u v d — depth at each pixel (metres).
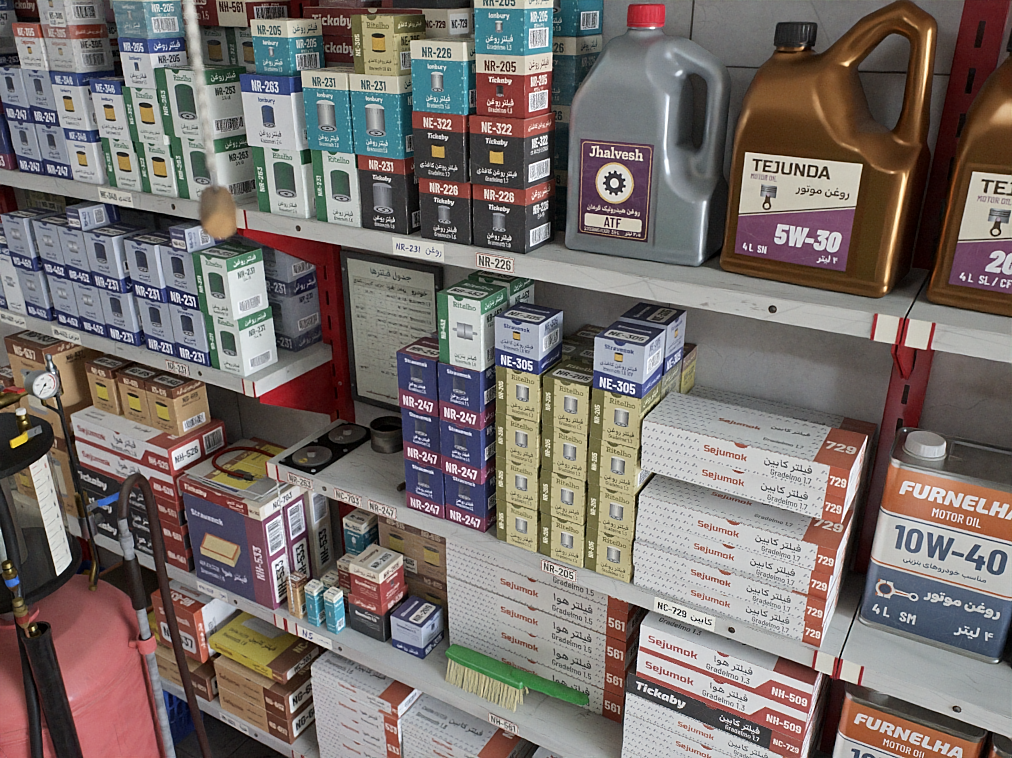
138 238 1.616
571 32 1.187
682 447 1.162
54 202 1.921
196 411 1.863
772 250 1.065
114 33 1.635
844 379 1.256
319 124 1.283
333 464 1.620
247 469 1.802
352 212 1.319
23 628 1.443
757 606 1.199
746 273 1.096
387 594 1.682
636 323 1.228
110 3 1.572
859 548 1.308
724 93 1.075
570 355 1.307
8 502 1.539
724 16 1.166
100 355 2.051
